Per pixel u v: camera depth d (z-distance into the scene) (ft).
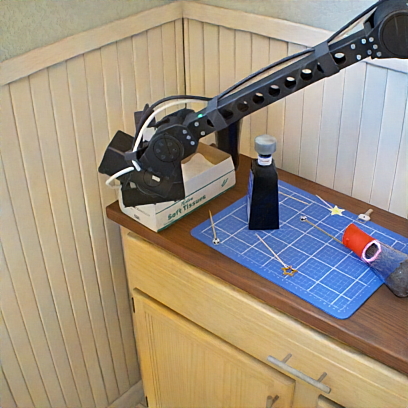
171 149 3.005
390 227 3.762
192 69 4.602
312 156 4.212
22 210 3.865
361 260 3.478
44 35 3.494
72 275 4.478
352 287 3.283
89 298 4.732
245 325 3.607
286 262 3.485
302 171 4.336
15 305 4.101
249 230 3.755
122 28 3.930
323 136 4.068
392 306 3.155
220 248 3.610
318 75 2.722
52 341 4.548
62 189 4.091
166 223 3.796
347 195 4.085
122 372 5.483
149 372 4.783
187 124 2.973
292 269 3.414
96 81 3.983
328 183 4.224
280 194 4.091
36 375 4.528
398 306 3.152
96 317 4.887
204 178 3.930
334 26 3.610
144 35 4.178
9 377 4.286
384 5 2.557
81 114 3.983
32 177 3.834
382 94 3.611
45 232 4.100
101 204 4.477
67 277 4.441
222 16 4.114
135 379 5.708
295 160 4.336
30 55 3.423
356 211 3.922
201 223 3.828
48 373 4.637
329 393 3.382
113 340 5.190
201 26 4.340
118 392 5.556
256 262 3.492
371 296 3.230
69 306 4.569
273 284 3.344
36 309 4.287
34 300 4.239
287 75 2.751
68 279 4.458
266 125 4.376
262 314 3.465
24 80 3.504
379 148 3.803
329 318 3.102
